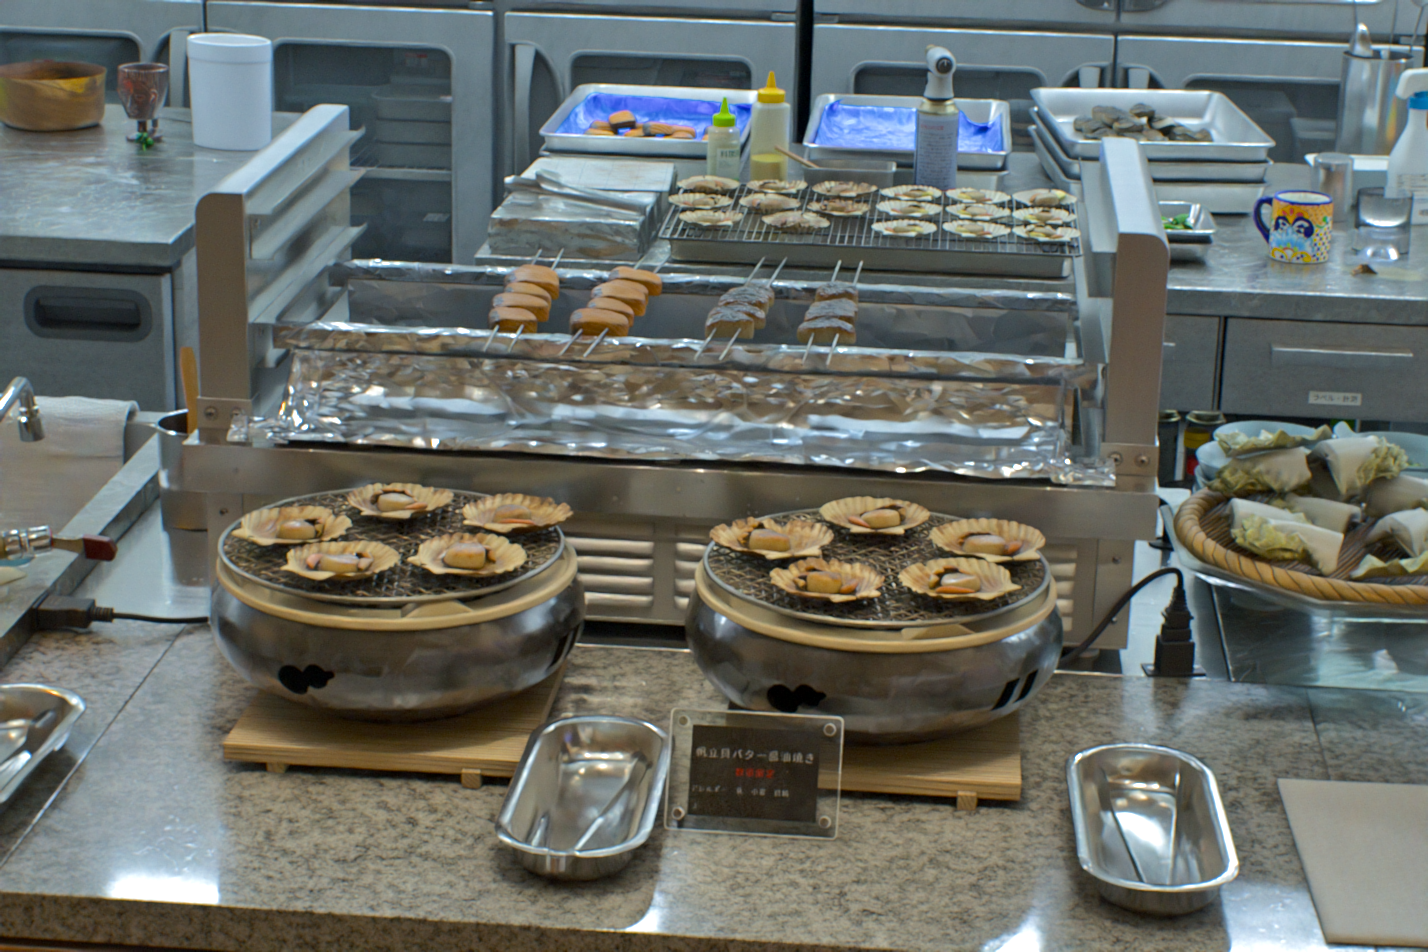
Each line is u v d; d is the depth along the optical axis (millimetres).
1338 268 4286
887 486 2708
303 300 3003
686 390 2807
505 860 2322
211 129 4924
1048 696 2687
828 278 4193
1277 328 4161
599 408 2811
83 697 2629
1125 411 2722
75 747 2520
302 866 2303
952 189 4576
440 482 2749
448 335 2826
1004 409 2783
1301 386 4184
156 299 4314
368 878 2285
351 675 2422
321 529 2546
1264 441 2740
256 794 2434
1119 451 2732
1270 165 4588
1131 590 2726
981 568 2492
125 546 3027
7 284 4329
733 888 2283
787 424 2793
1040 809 2443
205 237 2756
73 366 4360
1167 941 2214
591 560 2773
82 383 4367
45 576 2847
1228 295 4145
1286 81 5924
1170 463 5089
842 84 6015
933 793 2441
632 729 2513
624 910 2242
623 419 2805
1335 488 2758
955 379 2789
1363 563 2624
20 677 2672
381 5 6087
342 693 2433
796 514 2667
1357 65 4857
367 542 2513
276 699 2570
